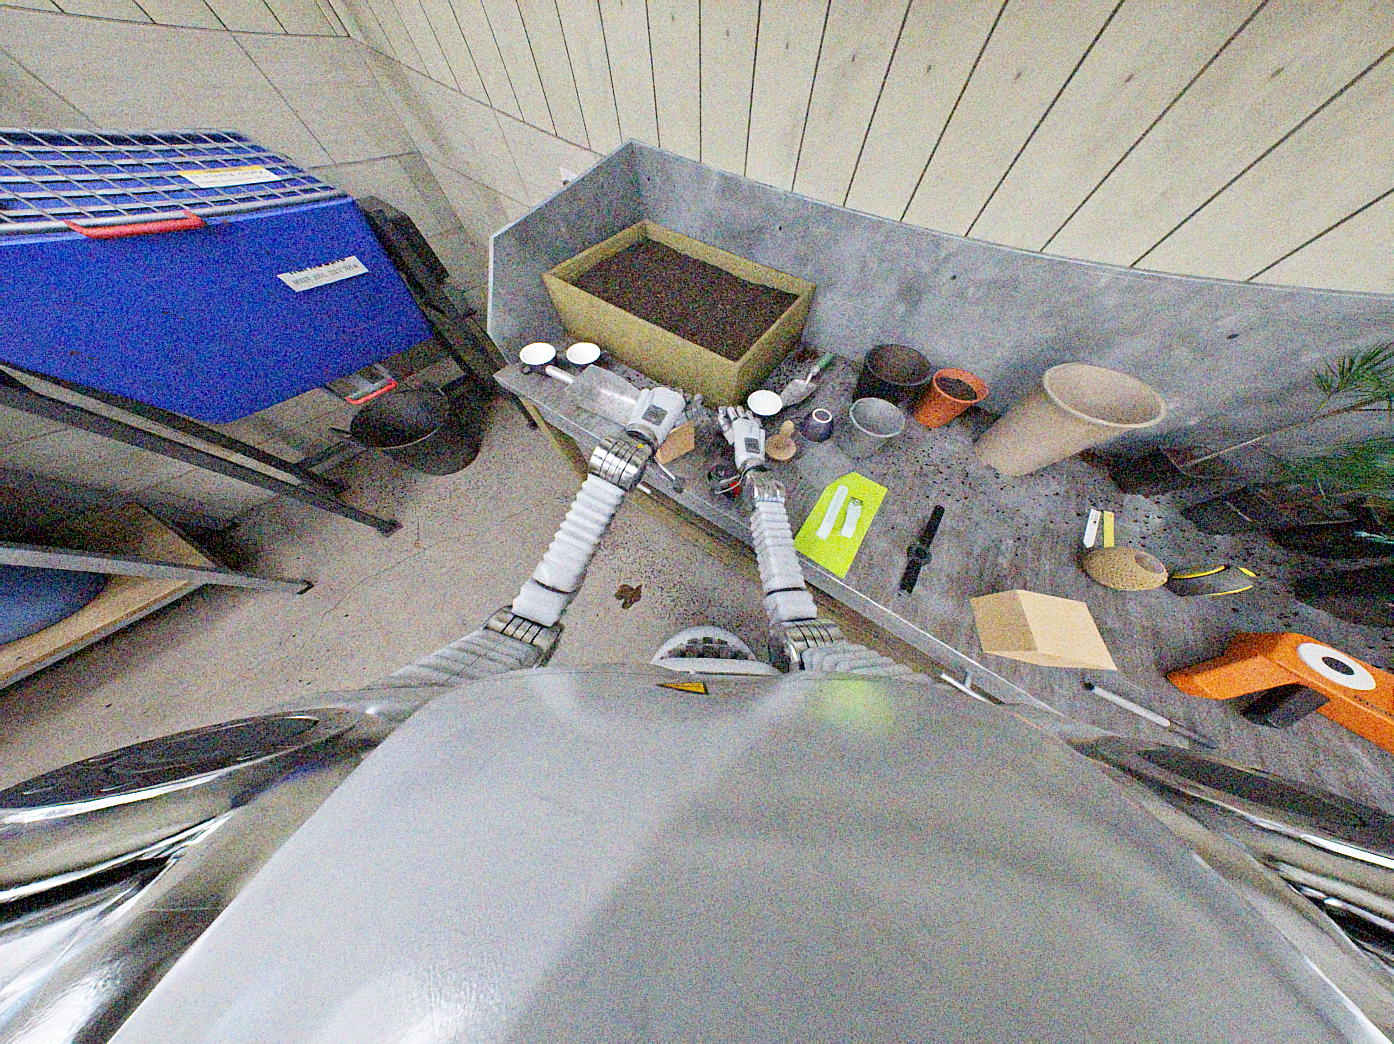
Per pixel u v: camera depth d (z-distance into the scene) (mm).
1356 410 579
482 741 81
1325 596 640
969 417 881
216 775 108
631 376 914
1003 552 683
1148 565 605
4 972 84
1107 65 528
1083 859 63
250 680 1251
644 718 86
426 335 1322
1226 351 644
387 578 1435
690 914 51
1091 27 518
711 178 855
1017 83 564
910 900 54
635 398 847
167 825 98
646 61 792
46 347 847
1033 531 711
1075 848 65
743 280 967
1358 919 101
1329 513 658
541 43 899
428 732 92
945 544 686
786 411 869
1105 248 628
